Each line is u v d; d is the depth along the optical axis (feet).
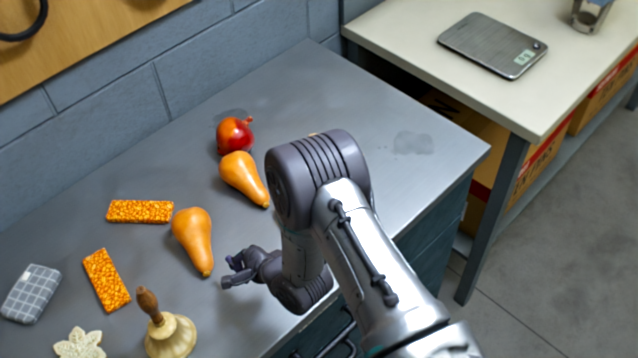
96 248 3.060
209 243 2.929
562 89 3.793
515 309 5.651
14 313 2.755
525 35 4.123
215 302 2.805
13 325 2.769
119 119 3.396
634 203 6.422
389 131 3.521
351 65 3.973
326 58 4.041
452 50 4.133
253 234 3.065
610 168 6.797
